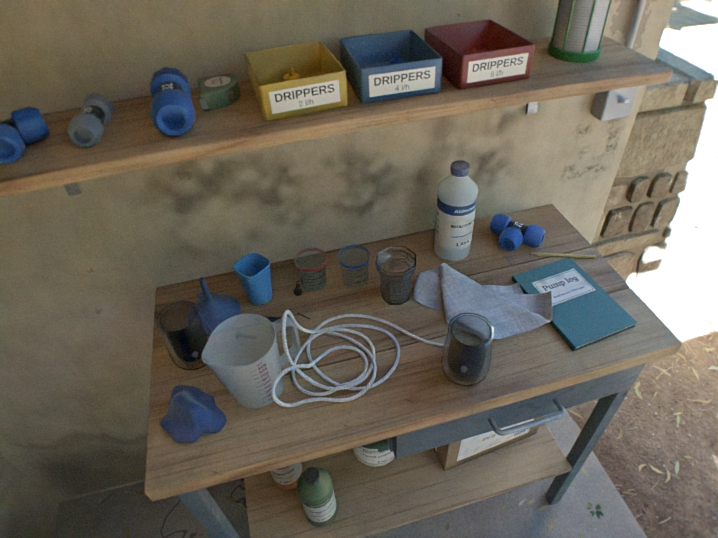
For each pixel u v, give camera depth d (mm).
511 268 1072
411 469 1333
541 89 752
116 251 995
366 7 809
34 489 1447
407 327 963
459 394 846
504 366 884
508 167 1125
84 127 651
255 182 976
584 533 1433
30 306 1026
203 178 940
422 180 1085
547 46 889
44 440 1336
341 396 855
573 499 1509
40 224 909
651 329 928
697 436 1640
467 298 992
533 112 1033
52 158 663
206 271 1093
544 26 915
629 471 1566
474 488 1285
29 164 655
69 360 1160
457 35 849
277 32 799
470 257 1104
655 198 1664
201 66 802
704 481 1525
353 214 1097
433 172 1078
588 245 1116
